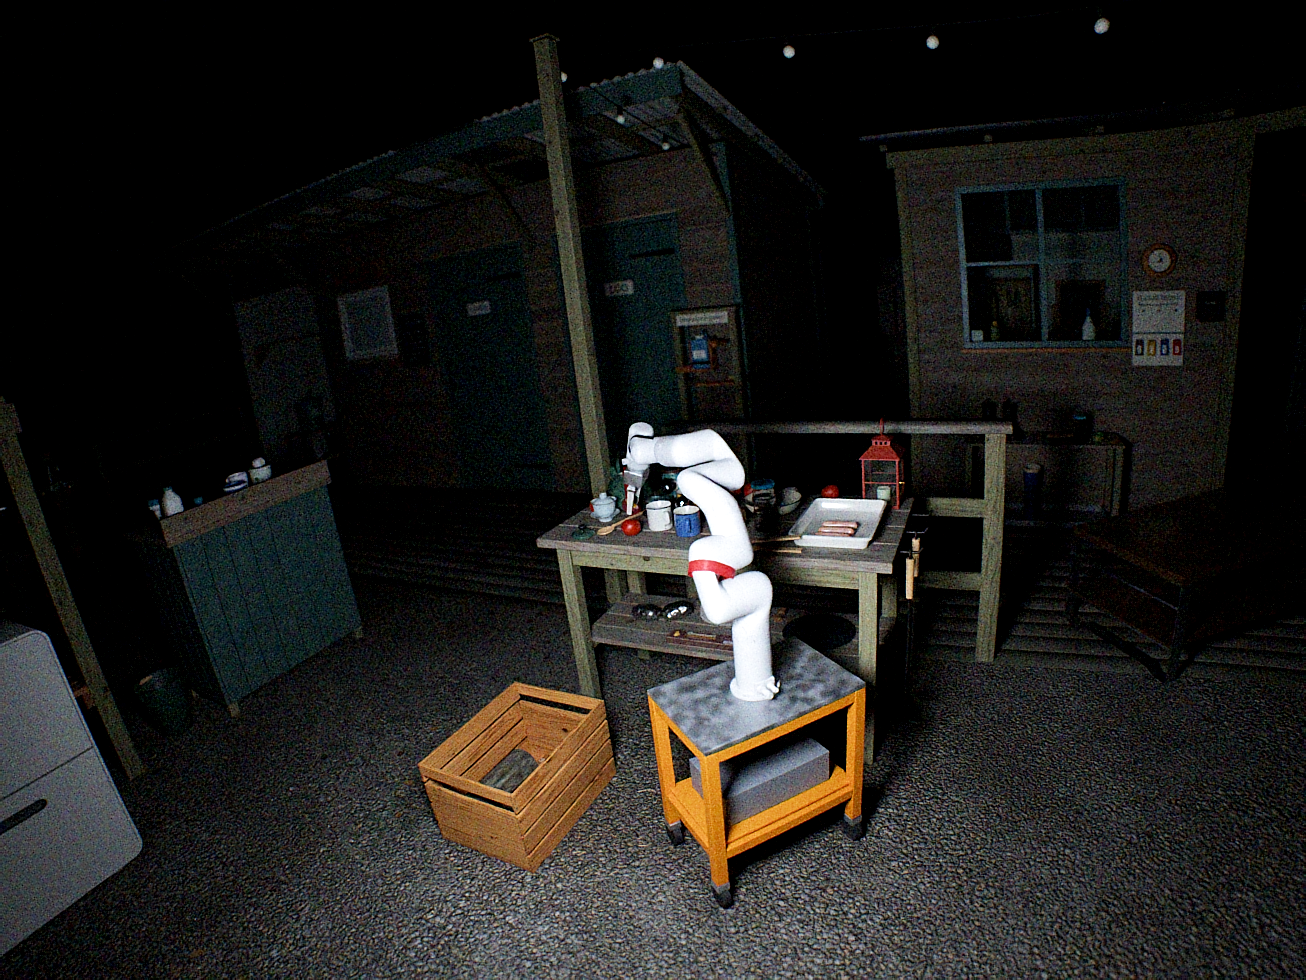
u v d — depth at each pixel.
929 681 2.506
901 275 7.489
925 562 3.530
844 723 2.351
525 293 5.250
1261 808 1.585
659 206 4.571
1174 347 3.338
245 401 8.263
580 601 2.477
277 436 7.708
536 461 5.702
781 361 5.369
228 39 17.932
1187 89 12.007
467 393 5.828
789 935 1.528
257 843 1.983
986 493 2.382
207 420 7.804
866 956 1.428
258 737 2.597
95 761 1.815
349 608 3.381
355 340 6.310
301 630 3.112
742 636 1.638
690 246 4.564
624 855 1.879
